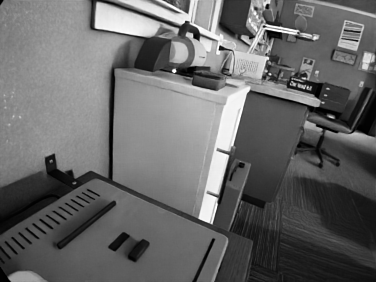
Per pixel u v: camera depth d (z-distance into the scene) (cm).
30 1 28.7
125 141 56.8
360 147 314.3
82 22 39.8
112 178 65.6
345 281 89.9
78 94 44.8
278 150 119.4
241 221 119.8
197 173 51.6
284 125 114.3
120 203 31.2
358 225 132.4
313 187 171.3
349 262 101.5
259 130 119.9
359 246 113.6
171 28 69.0
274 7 315.9
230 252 33.8
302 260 99.8
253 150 124.6
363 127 442.0
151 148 54.4
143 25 55.7
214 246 27.3
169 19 60.2
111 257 22.8
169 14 59.3
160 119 50.8
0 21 25.1
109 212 29.0
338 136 349.8
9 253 19.1
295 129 112.8
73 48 40.0
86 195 31.4
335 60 428.6
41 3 30.7
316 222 129.6
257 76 130.7
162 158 54.1
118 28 47.8
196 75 46.8
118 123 55.8
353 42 408.2
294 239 113.0
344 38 412.4
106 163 60.8
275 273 90.9
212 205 80.0
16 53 29.9
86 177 44.2
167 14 58.3
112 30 46.3
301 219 130.3
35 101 35.8
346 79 434.4
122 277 20.9
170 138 51.4
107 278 20.4
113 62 51.8
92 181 34.4
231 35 141.7
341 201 158.0
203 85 46.9
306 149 230.2
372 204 160.8
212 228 38.1
